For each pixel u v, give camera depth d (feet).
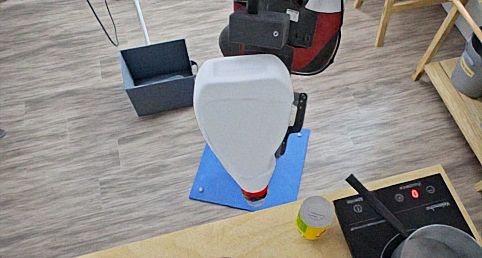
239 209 5.789
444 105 6.626
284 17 1.435
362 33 7.369
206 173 6.011
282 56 1.674
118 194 5.899
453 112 6.015
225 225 2.972
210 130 1.544
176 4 7.721
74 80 6.874
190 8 7.671
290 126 1.800
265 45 1.441
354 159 6.163
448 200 2.859
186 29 7.419
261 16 1.423
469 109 6.041
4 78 6.896
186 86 6.106
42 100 6.681
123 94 6.736
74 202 5.842
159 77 6.882
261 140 1.602
